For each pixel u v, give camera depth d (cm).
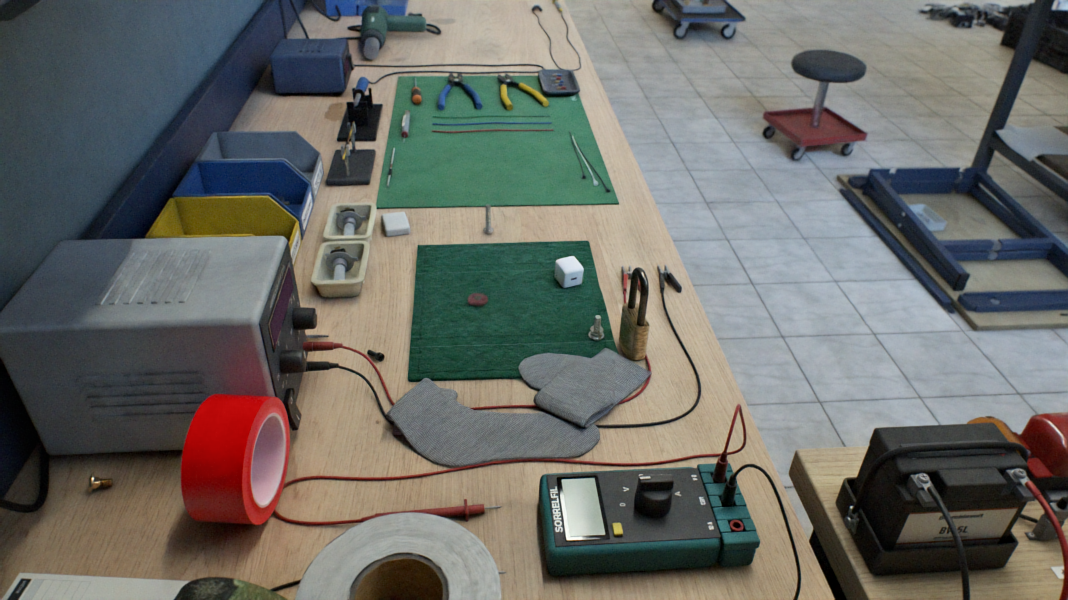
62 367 67.7
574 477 69.4
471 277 101.9
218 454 62.4
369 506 70.8
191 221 105.3
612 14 548.9
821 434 206.4
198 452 62.5
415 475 73.6
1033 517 74.1
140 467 74.0
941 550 66.7
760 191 324.4
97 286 70.1
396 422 77.4
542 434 78.2
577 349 89.9
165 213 99.8
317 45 155.6
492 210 118.1
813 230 297.9
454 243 109.7
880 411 214.4
